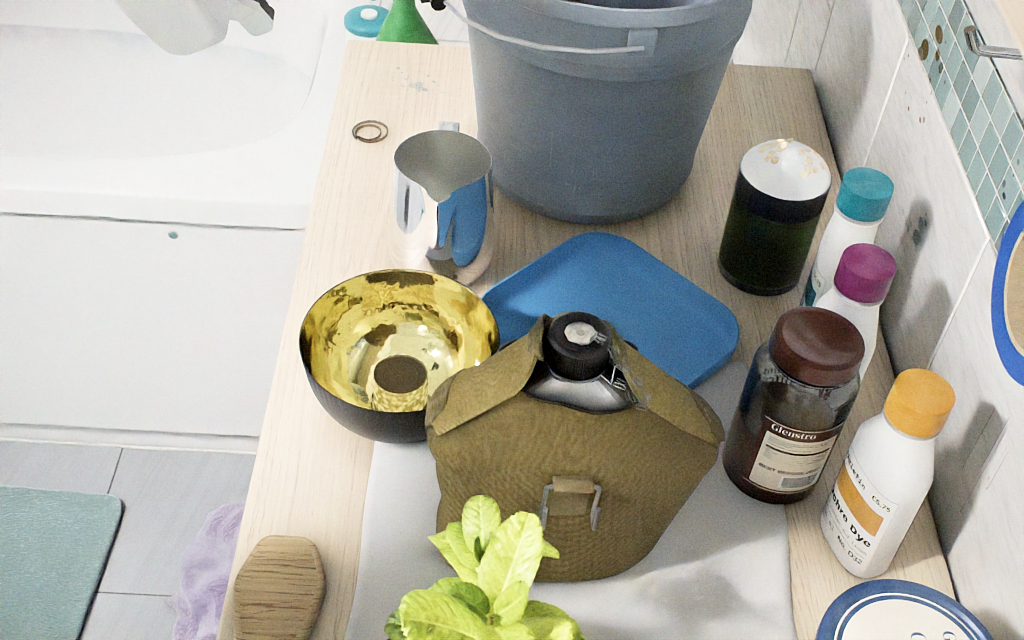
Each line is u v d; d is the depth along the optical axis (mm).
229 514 1718
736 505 847
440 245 940
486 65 978
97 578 1685
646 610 783
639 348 948
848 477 783
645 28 869
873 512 763
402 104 1166
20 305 1604
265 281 1561
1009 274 656
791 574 810
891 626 674
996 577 756
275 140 1532
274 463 850
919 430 710
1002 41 793
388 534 812
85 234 1508
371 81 1190
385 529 814
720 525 834
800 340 772
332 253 1009
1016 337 643
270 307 1596
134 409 1758
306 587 763
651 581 799
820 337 775
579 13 864
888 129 1011
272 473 844
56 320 1624
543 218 1057
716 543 823
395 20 1391
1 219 1493
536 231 1045
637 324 967
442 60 1224
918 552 829
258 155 1508
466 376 710
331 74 1644
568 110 949
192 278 1560
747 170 941
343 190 1068
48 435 1850
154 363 1683
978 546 785
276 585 763
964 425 819
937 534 842
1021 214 650
